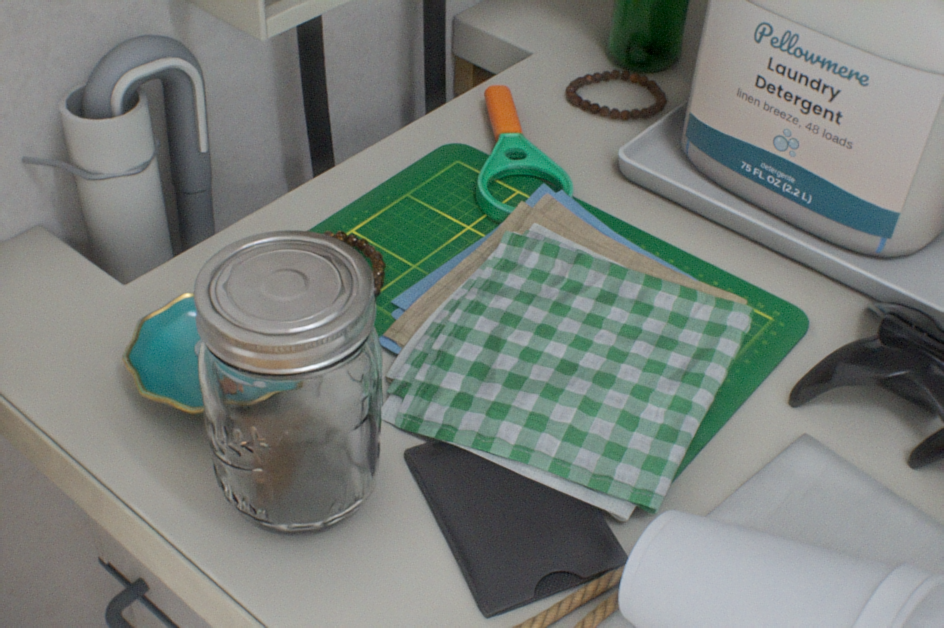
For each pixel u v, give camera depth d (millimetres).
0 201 666
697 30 907
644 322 617
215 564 515
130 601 700
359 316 448
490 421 566
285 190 857
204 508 538
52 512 827
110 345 616
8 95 637
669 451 551
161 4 689
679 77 852
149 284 654
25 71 638
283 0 657
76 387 592
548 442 554
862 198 666
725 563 444
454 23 913
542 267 646
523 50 878
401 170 748
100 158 646
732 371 616
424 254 679
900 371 580
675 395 577
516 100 818
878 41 614
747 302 659
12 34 621
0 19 612
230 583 508
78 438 567
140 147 655
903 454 581
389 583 511
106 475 550
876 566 429
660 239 699
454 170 745
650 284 633
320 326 442
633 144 754
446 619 499
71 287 650
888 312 598
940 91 609
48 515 825
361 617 498
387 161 755
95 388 592
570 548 520
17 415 577
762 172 705
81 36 656
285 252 475
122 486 545
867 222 674
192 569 513
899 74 613
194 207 732
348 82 855
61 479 579
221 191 805
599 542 523
